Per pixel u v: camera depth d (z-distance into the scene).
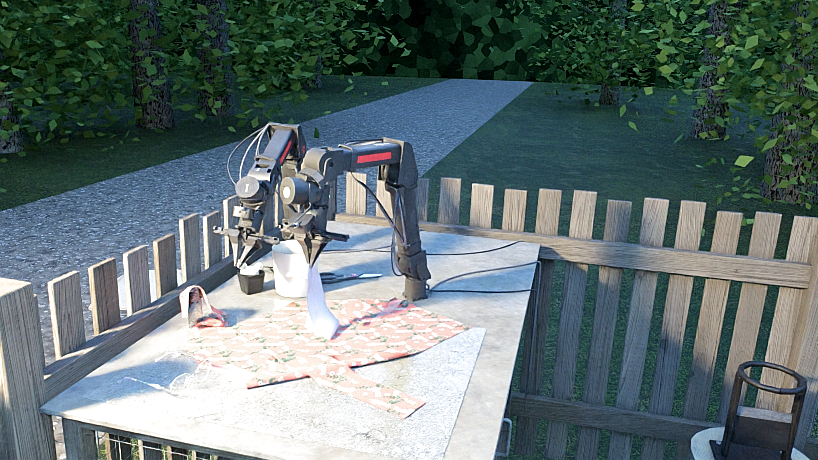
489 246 2.402
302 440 1.223
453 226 2.585
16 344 1.215
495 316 1.804
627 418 2.605
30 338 1.247
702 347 2.503
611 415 2.618
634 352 2.571
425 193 2.610
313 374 1.435
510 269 2.174
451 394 1.401
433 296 1.923
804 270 2.309
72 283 1.470
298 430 1.251
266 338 1.611
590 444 2.714
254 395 1.364
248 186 1.717
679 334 2.511
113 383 1.383
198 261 1.979
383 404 1.348
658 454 2.654
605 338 2.585
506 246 2.403
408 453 1.197
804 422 2.393
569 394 2.680
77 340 1.504
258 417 1.287
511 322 1.770
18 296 1.208
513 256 2.304
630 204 2.433
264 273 1.879
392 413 1.319
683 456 2.631
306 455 1.180
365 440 1.230
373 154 1.651
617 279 2.515
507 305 1.881
